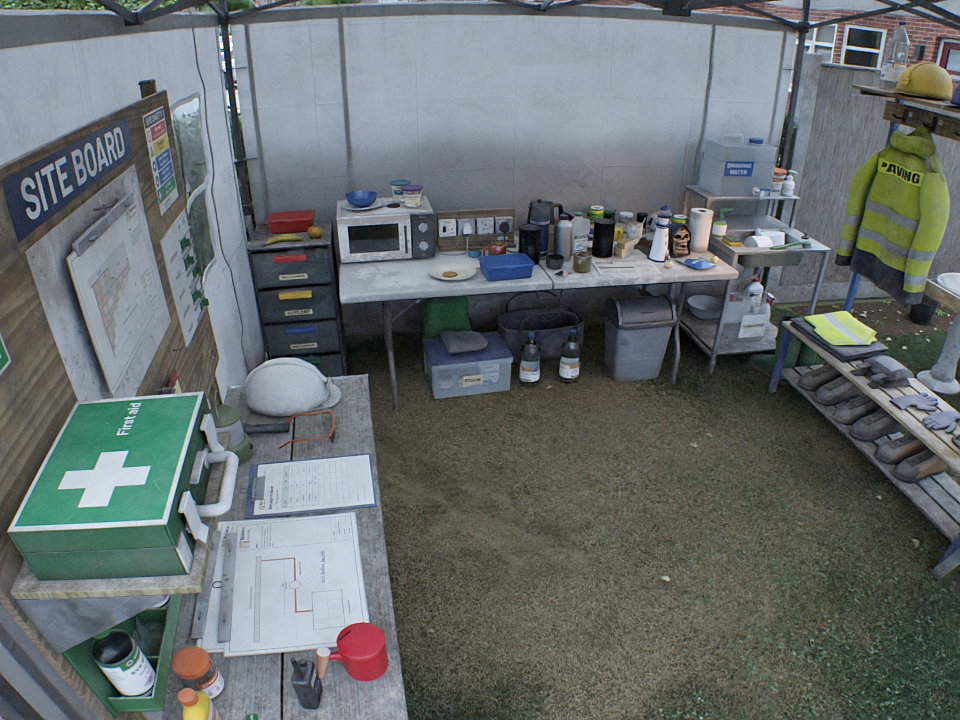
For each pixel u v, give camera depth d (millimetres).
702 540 2468
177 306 1653
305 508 1630
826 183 3965
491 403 3345
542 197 3594
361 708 1136
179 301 1676
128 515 717
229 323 2832
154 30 1791
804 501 2647
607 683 1922
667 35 3179
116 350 1157
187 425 881
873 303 4476
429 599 2234
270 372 1964
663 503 2666
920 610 2075
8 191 810
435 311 3586
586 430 3134
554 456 2971
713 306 3994
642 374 3526
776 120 3518
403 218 3066
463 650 2045
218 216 2842
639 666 1969
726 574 2315
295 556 1480
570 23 3078
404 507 2662
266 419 1985
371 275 3029
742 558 2383
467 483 2803
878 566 2294
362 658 1121
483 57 3112
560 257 3117
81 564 724
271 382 1950
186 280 1761
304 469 1768
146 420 890
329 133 3181
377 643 1149
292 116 3104
